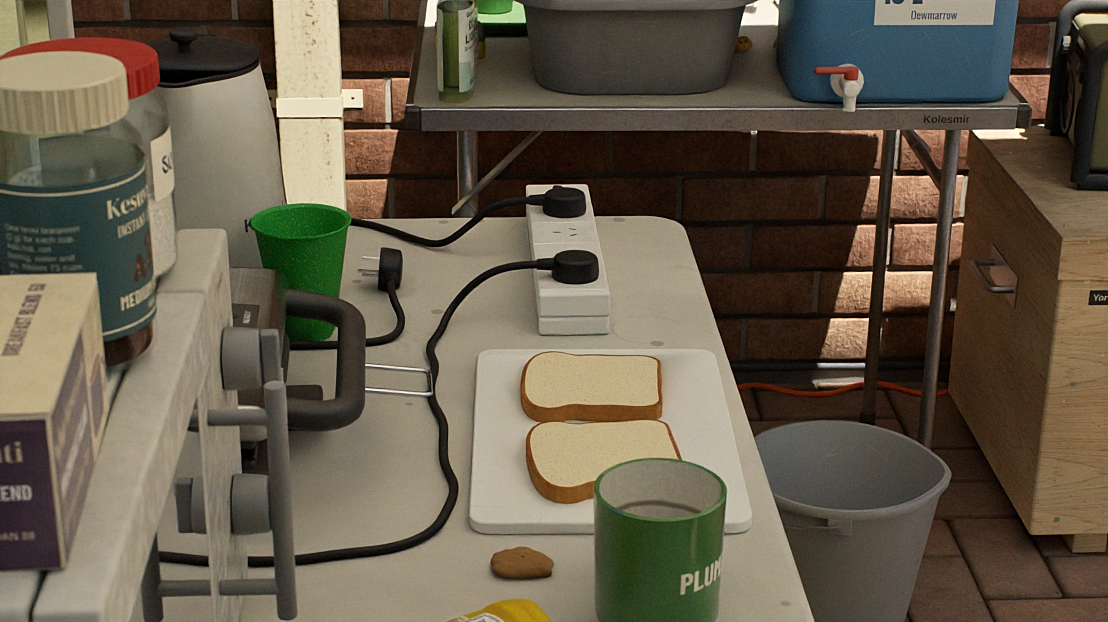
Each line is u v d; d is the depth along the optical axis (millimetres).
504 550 1300
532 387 1511
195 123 1621
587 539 1336
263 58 3079
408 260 1826
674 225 1919
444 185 3173
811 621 1243
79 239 922
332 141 3083
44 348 816
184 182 1635
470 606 1254
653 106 2437
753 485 1411
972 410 3056
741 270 3263
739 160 3177
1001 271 2876
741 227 3224
